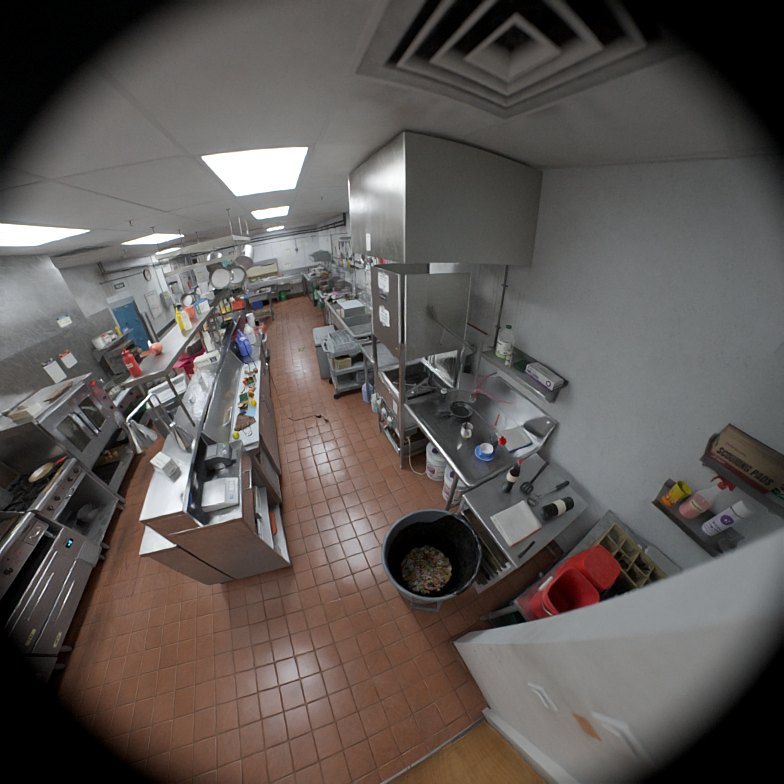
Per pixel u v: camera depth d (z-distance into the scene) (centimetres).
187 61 25.3
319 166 118.4
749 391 52.6
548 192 108.1
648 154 54.2
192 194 112.7
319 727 84.4
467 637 110.4
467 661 103.9
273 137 68.6
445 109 56.6
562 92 38.0
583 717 28.8
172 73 26.8
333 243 623.8
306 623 138.4
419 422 192.7
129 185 69.3
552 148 73.4
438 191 94.2
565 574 83.7
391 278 164.0
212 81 32.3
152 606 123.4
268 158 90.0
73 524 137.6
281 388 391.9
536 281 143.5
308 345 521.2
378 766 70.4
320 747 76.1
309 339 547.3
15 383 128.4
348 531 207.7
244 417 191.0
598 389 123.0
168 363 115.7
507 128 64.5
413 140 76.0
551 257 126.1
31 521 92.8
